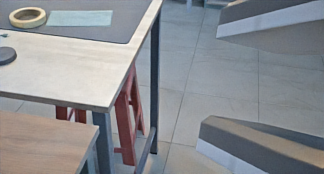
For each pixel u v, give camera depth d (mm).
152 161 1625
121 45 935
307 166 51
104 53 902
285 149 58
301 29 63
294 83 2120
